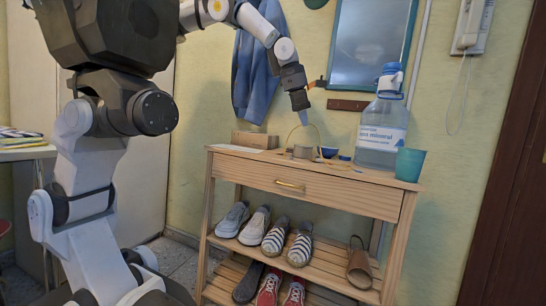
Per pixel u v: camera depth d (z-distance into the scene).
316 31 0.907
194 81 1.181
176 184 1.290
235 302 0.802
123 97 0.432
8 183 0.933
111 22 0.414
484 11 0.680
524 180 0.688
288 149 0.856
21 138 0.613
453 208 0.765
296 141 0.976
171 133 1.276
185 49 1.190
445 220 0.777
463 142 0.741
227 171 0.747
